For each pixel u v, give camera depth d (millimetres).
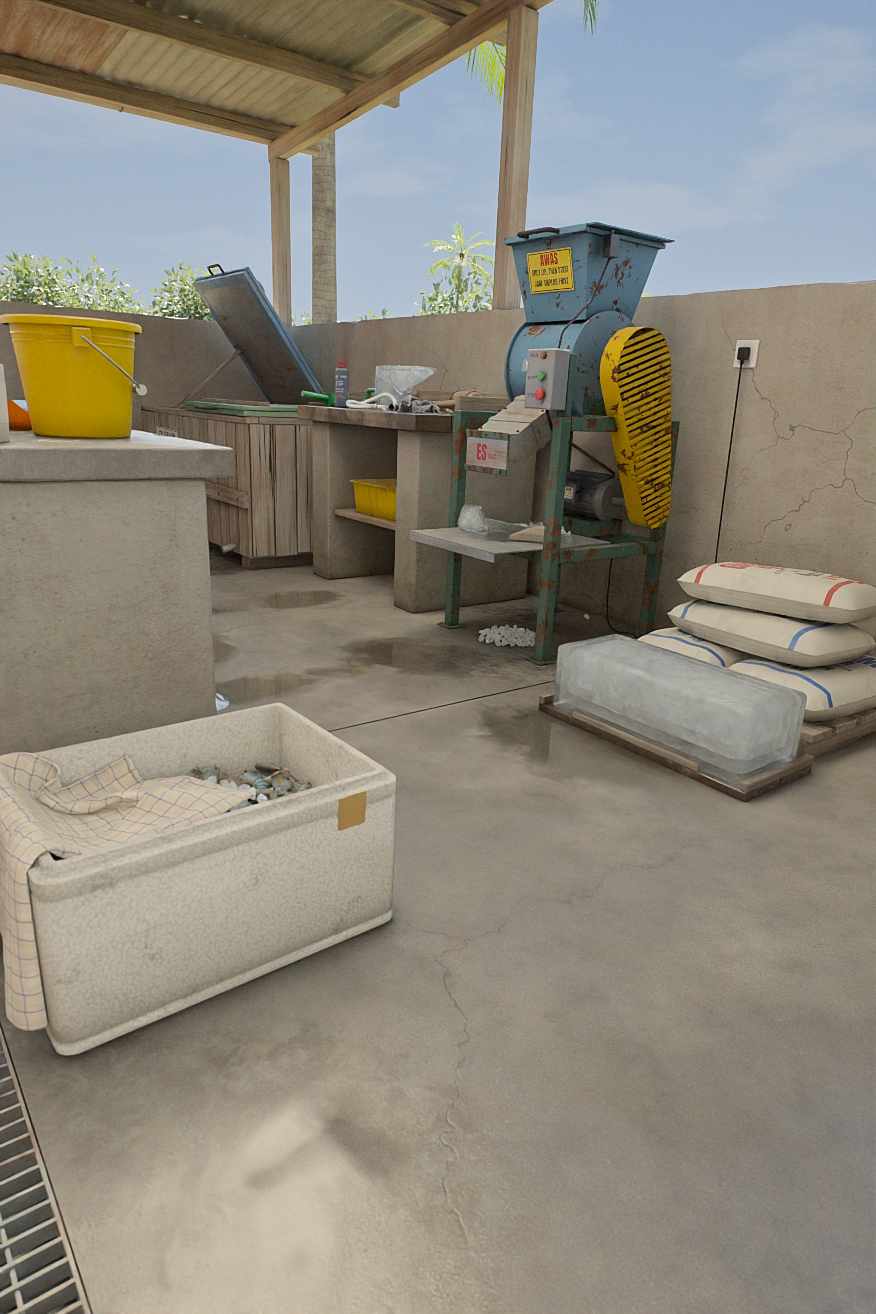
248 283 4194
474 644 2887
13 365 4389
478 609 3372
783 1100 1029
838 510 2504
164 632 1454
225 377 5080
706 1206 887
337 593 3527
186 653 1490
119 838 1148
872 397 2373
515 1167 922
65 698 1383
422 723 2165
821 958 1303
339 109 4334
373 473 3751
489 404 3136
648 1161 937
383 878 1296
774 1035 1136
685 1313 781
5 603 1287
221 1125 957
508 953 1279
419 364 4061
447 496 3188
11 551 1271
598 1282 805
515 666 2668
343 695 2338
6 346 4346
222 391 5094
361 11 3676
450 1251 828
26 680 1337
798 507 2606
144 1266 800
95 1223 838
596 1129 975
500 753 2004
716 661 2282
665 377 2623
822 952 1317
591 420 2537
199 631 1493
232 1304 770
